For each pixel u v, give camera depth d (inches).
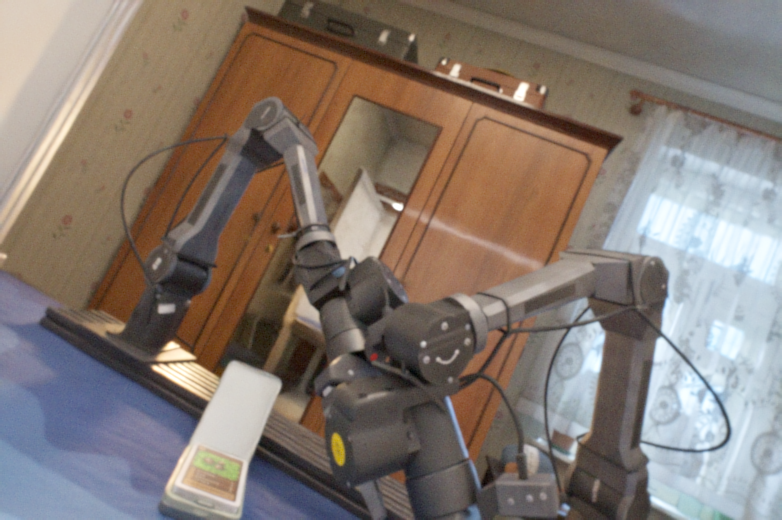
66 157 57.26
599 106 89.42
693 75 85.62
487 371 57.62
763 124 84.21
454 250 61.25
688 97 87.21
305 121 68.38
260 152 27.63
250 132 26.35
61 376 21.06
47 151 33.37
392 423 13.20
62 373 21.39
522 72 93.18
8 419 16.05
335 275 21.86
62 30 31.86
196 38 68.60
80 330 25.37
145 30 60.13
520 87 67.72
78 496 13.97
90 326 25.24
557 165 61.46
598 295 17.59
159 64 64.39
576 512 21.39
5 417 16.08
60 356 23.10
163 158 72.49
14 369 19.64
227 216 27.93
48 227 58.96
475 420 56.69
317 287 21.28
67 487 14.12
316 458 22.80
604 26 84.38
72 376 21.58
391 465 12.99
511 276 59.48
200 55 70.72
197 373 27.02
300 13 75.65
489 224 61.25
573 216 59.83
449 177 63.15
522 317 15.49
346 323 19.74
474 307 14.36
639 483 20.00
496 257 60.25
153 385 24.08
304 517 19.07
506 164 62.53
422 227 62.53
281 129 25.12
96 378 22.60
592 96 90.02
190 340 64.25
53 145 33.47
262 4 78.95
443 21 98.13
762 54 75.07
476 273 60.22
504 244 60.43
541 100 67.18
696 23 75.25
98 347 25.22
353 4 102.30
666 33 79.69
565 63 92.20
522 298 15.45
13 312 25.82
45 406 17.97
